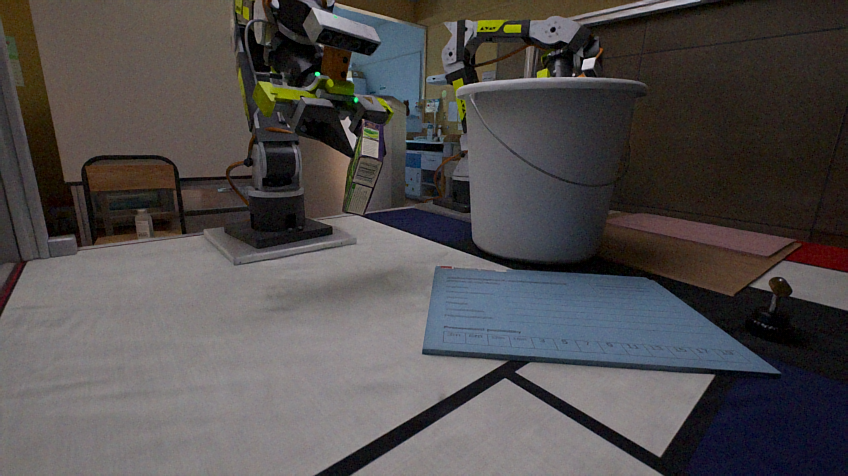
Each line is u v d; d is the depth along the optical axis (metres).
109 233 3.149
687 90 0.935
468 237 0.754
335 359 0.334
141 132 1.882
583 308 0.439
